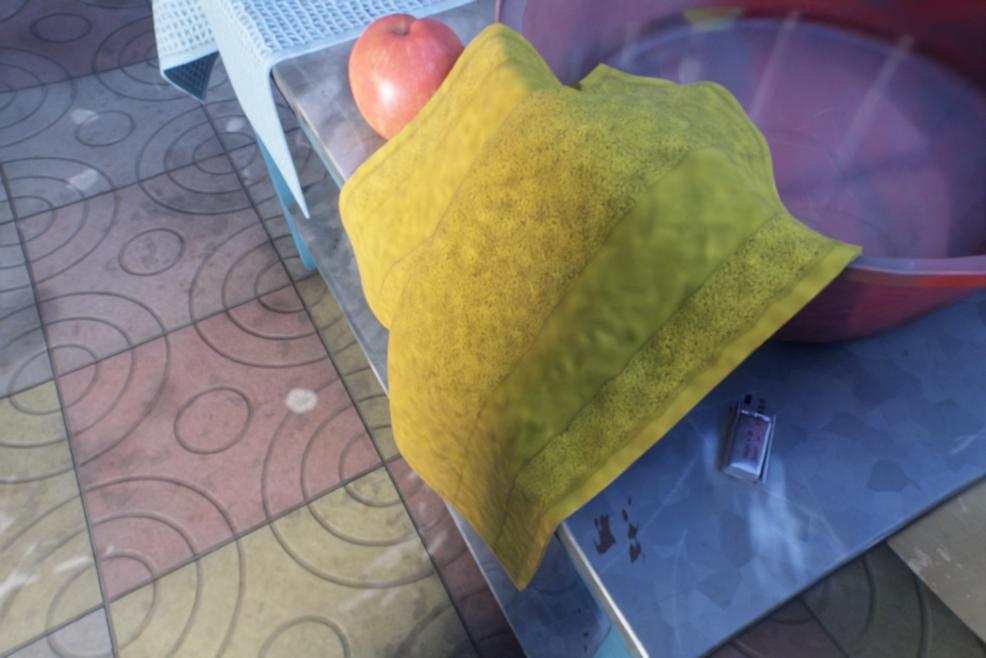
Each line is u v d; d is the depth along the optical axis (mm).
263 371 1074
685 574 311
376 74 426
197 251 1220
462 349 361
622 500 331
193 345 1104
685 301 276
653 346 288
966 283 262
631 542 319
